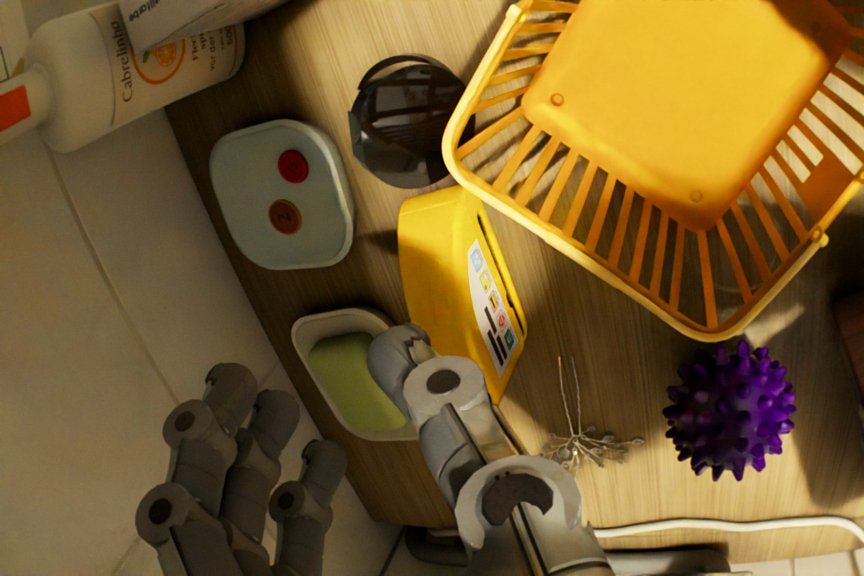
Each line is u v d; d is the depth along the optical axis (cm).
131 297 31.4
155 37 19.4
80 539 25.4
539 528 8.7
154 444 31.9
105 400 28.9
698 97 23.0
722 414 25.0
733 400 24.8
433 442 11.4
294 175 32.5
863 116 15.7
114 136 30.1
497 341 29.7
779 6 18.8
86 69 18.8
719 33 20.8
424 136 25.1
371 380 36.8
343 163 31.8
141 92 22.5
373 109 23.3
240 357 40.0
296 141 31.4
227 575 10.0
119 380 30.1
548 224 21.3
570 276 31.1
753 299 19.8
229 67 28.6
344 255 33.1
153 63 22.5
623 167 26.1
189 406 13.6
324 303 38.4
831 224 23.7
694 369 26.7
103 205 29.6
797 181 19.4
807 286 26.1
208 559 10.2
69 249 27.2
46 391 25.1
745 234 22.1
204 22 21.2
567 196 28.6
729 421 24.7
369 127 23.6
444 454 11.0
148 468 31.2
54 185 26.1
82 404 27.3
